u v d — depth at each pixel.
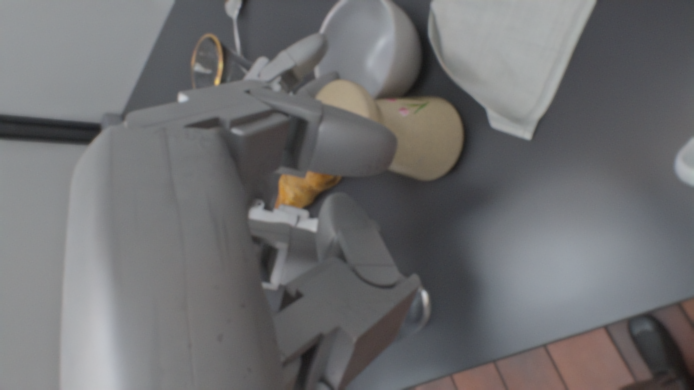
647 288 0.291
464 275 0.389
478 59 0.368
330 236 0.156
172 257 0.086
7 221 0.870
